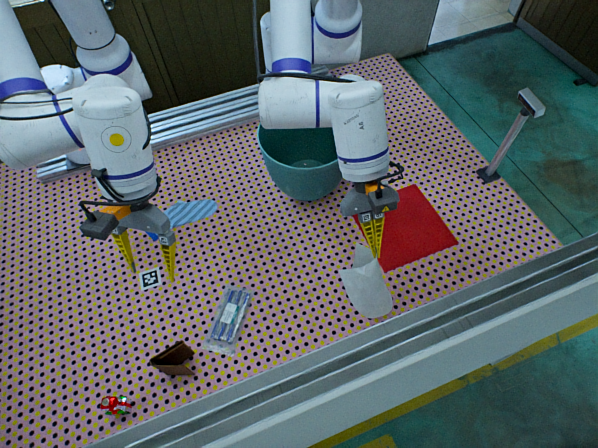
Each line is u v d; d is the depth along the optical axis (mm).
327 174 1114
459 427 1593
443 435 1580
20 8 1851
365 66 1686
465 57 2938
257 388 345
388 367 351
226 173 1382
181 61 2364
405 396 746
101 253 1221
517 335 568
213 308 1106
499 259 1153
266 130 1224
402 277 1134
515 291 394
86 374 1020
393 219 1245
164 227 709
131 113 589
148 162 648
